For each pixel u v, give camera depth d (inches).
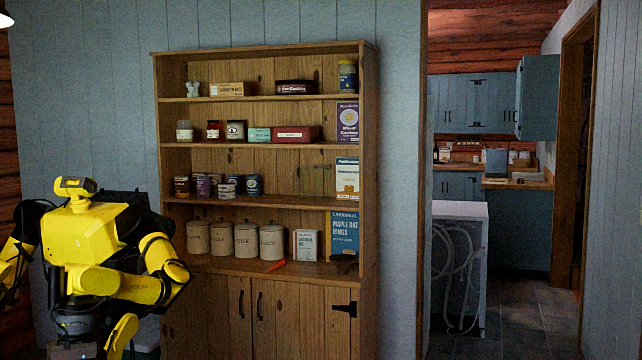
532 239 186.49
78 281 44.68
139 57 116.25
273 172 108.58
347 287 91.89
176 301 104.12
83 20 119.72
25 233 65.39
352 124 98.11
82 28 120.27
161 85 103.31
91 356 43.72
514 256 189.25
